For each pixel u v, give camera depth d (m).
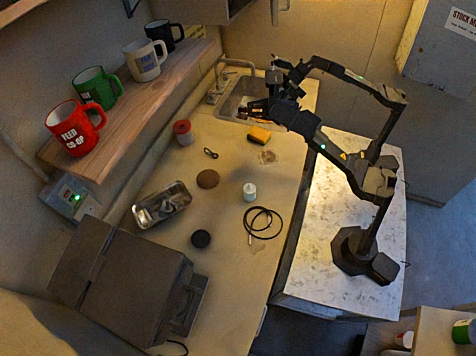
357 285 0.735
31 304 0.436
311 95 1.161
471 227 1.440
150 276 0.400
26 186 0.450
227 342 0.582
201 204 0.852
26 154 0.434
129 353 0.512
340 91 1.245
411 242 1.492
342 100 1.289
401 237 0.807
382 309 0.667
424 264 1.374
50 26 0.383
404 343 0.814
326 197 0.955
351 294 0.720
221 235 0.778
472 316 0.538
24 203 0.452
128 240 0.445
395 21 0.785
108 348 0.473
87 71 0.468
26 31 0.333
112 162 0.421
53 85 0.453
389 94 0.657
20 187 0.434
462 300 1.135
